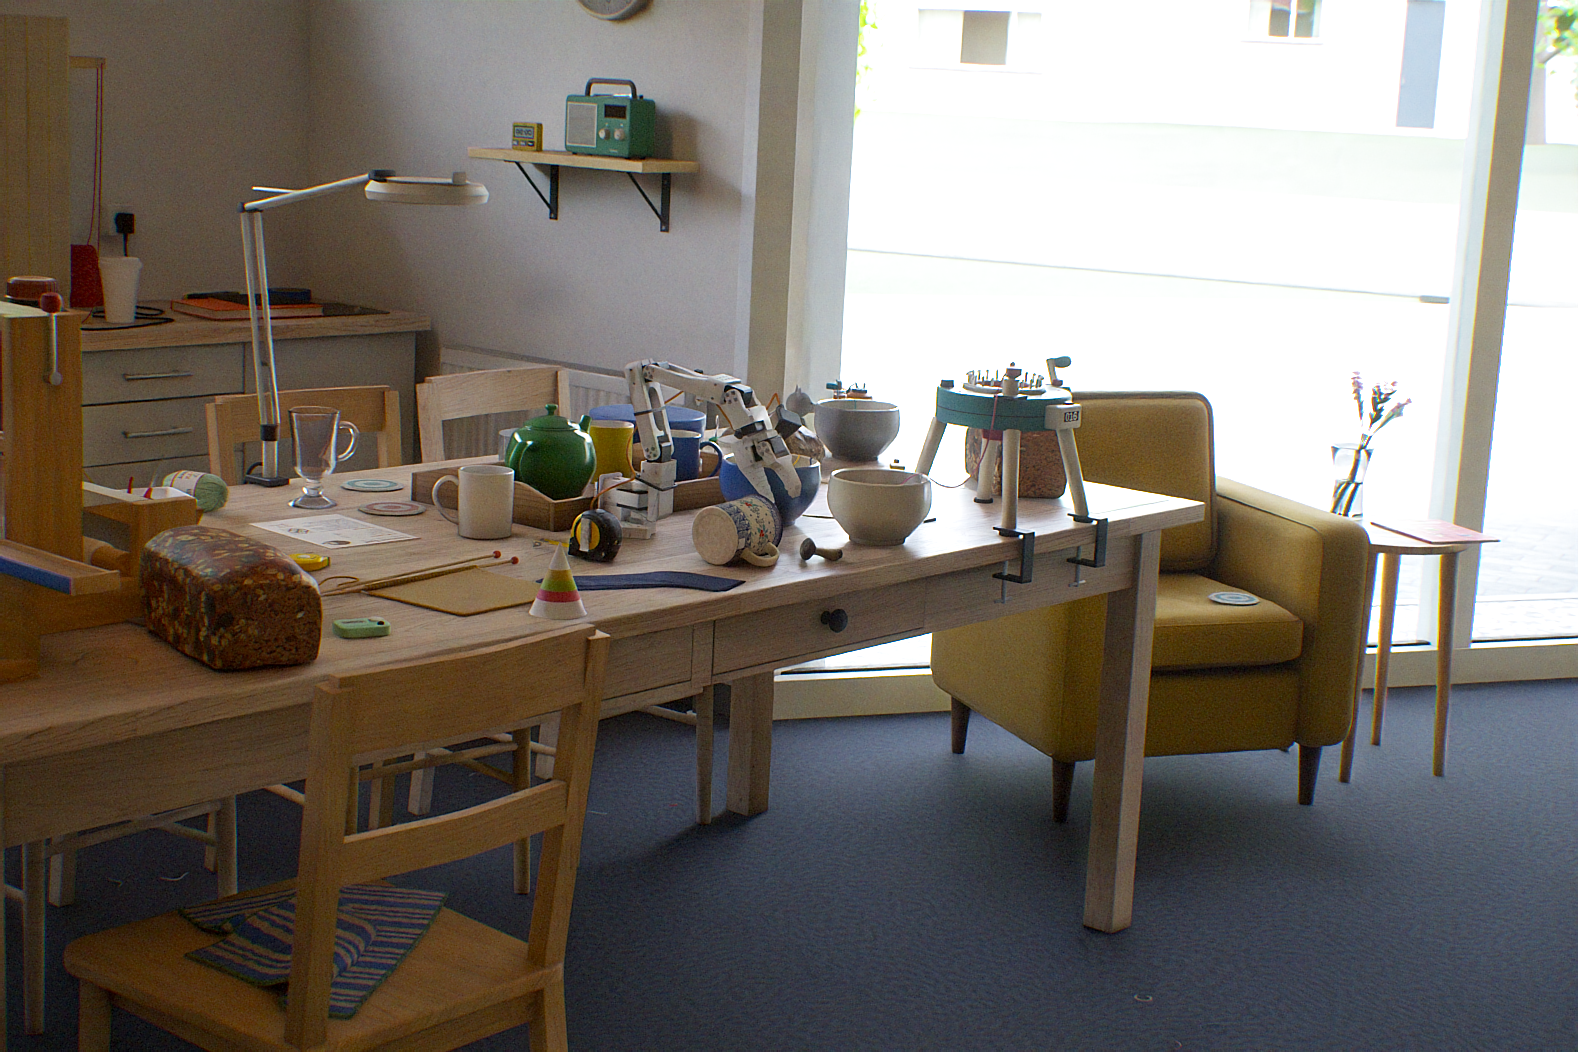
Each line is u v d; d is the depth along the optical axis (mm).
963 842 4526
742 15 5079
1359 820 4780
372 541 3344
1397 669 5869
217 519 3452
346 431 4213
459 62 5693
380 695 2310
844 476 3559
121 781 2534
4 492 2695
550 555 3312
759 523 3306
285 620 2632
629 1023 3601
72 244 5522
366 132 5953
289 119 6053
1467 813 4861
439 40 5732
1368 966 3981
